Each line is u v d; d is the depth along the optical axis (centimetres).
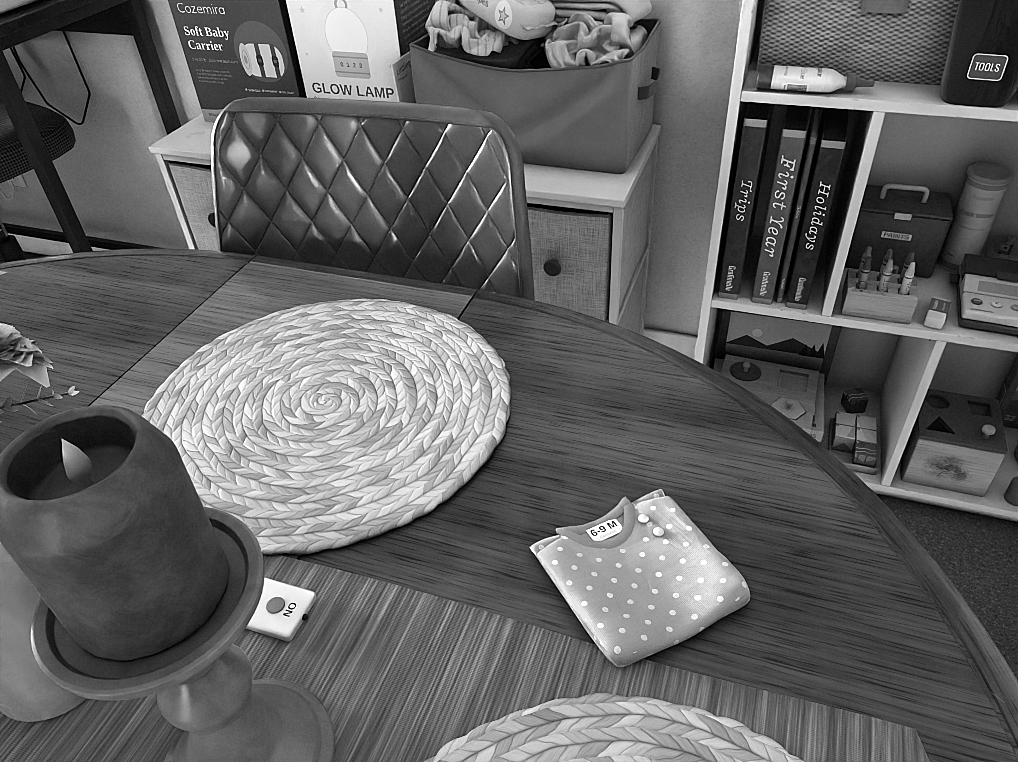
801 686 51.3
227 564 37.7
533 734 49.0
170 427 72.7
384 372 77.5
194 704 40.5
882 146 144.3
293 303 89.0
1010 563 146.5
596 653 53.7
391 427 71.3
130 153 215.3
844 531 60.8
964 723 49.0
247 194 99.6
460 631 55.5
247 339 82.9
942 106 110.5
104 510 29.7
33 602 46.7
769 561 59.0
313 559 61.2
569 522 62.7
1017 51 103.9
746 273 148.9
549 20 134.4
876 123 114.9
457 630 55.6
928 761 47.2
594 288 148.4
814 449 67.7
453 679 52.8
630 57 133.7
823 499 63.3
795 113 126.0
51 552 29.5
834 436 162.7
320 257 103.5
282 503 64.8
